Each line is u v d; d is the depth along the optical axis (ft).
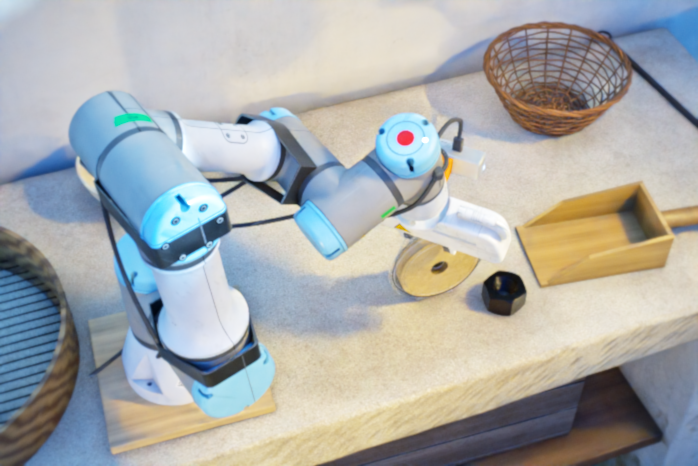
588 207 4.609
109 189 2.898
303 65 5.089
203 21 4.700
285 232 4.638
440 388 4.077
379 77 5.323
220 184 4.848
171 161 2.841
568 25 5.194
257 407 3.953
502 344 4.211
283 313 4.324
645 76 5.343
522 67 5.433
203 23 4.708
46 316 4.249
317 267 4.496
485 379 4.133
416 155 3.248
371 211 3.303
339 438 4.090
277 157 3.399
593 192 4.567
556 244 4.555
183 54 4.792
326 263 4.511
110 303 4.365
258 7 4.751
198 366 3.308
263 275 4.466
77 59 4.611
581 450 5.631
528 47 5.238
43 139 4.857
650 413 5.779
